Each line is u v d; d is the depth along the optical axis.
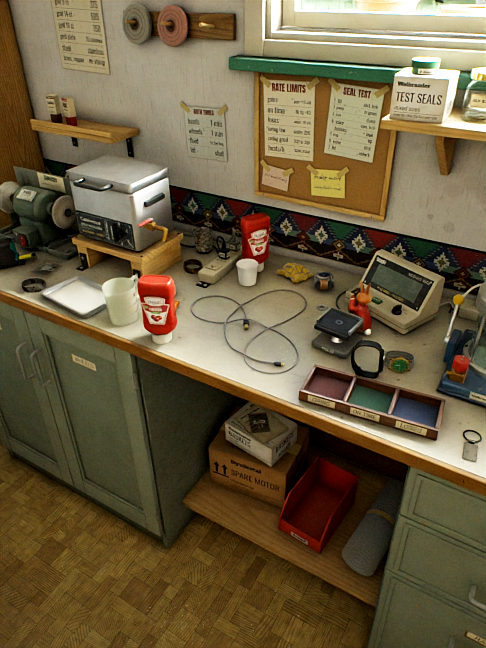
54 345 1.527
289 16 1.367
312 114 1.391
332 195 1.474
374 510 1.633
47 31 1.733
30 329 1.532
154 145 1.731
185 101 1.588
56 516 1.928
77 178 1.469
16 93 1.866
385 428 1.052
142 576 1.735
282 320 1.371
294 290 1.493
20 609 1.653
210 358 1.246
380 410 1.084
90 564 1.772
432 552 1.106
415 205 1.378
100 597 1.680
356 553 1.625
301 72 1.319
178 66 1.543
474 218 1.317
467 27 1.180
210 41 1.454
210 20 1.405
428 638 1.257
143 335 1.327
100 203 1.469
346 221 1.503
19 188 1.698
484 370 1.126
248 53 1.401
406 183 1.362
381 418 1.052
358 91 1.301
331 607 1.641
